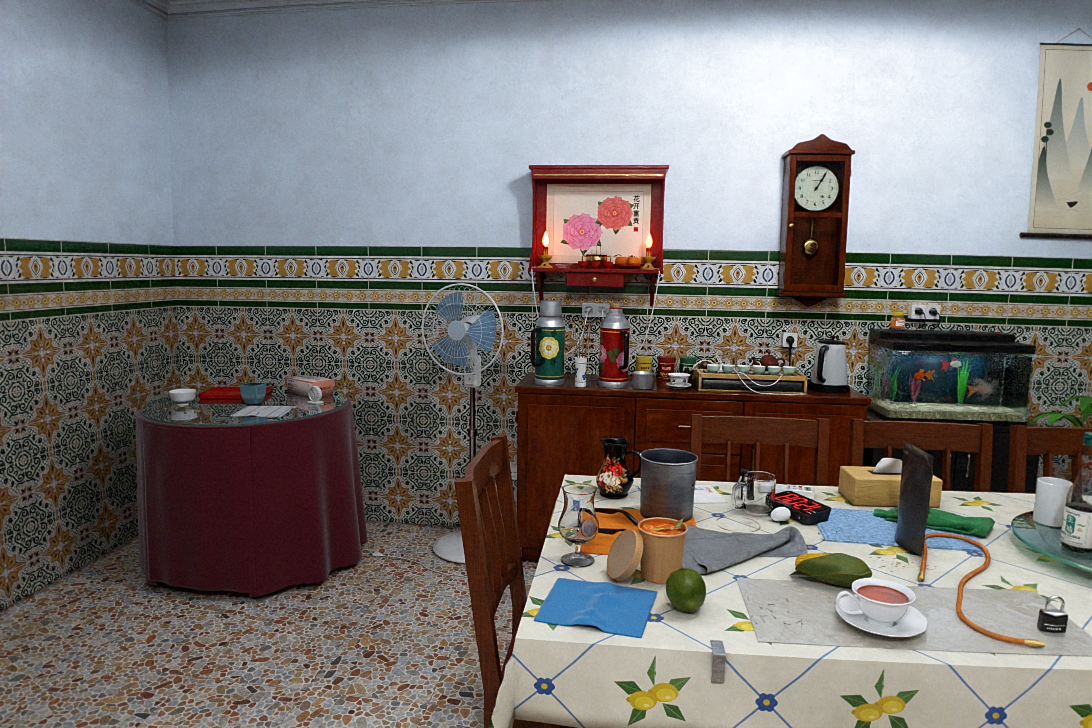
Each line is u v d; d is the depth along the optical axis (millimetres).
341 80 3362
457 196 3368
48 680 2131
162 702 2054
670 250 3268
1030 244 3069
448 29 3266
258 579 2690
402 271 3443
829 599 1248
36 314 2708
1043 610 1121
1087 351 3089
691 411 2925
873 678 1044
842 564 1281
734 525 1625
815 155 3005
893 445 1991
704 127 3183
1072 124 2973
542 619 1171
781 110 3130
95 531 3062
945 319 3152
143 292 3352
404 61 3312
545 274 3357
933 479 1746
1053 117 2979
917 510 1449
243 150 3471
